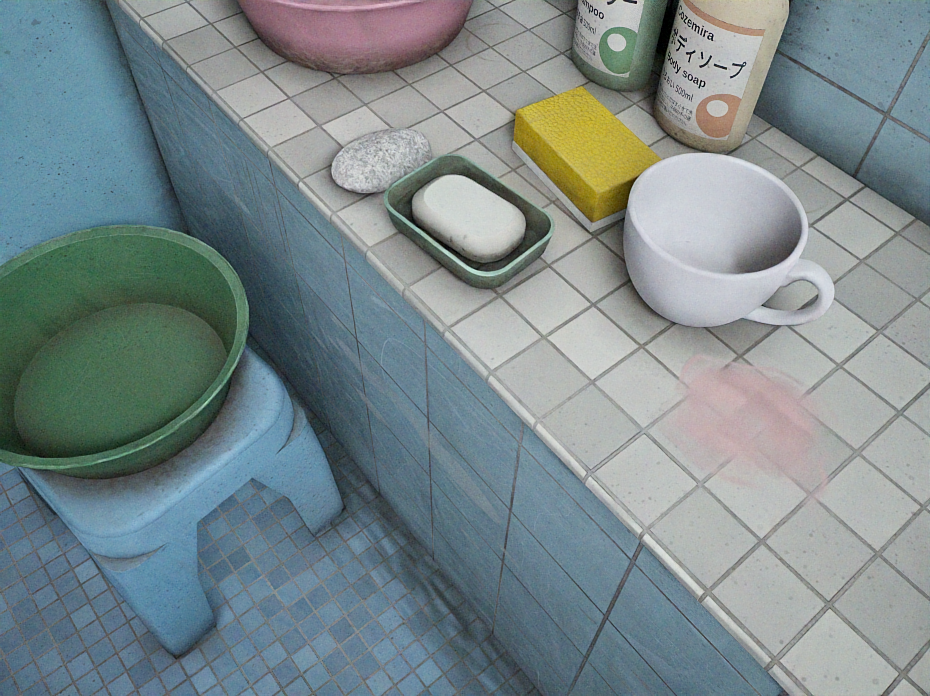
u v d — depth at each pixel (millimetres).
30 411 765
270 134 672
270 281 891
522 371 536
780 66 663
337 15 650
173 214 1099
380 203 626
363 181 616
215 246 1028
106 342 815
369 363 748
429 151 646
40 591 917
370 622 906
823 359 548
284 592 924
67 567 935
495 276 554
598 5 668
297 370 1014
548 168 629
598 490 488
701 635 485
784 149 677
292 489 857
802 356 549
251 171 737
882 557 465
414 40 699
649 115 699
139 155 1005
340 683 867
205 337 821
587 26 692
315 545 958
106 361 801
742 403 524
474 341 549
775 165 665
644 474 492
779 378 538
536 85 721
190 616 842
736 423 516
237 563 943
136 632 893
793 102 671
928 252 610
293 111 690
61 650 880
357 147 627
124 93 939
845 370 543
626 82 707
